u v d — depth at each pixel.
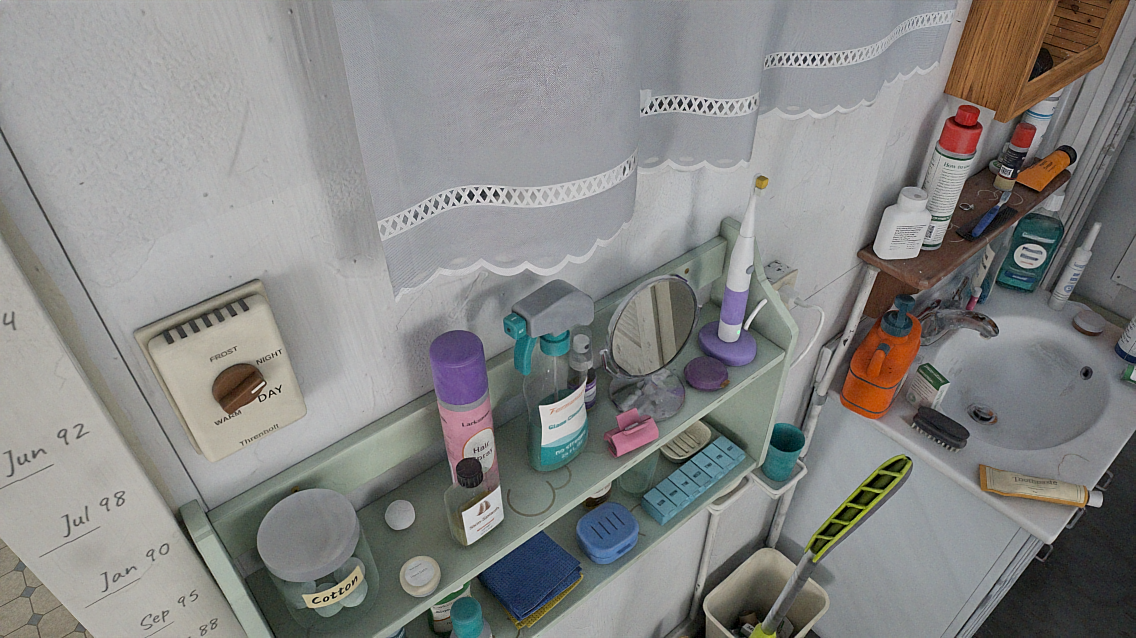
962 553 1.331
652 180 0.783
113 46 0.400
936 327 1.480
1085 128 2.190
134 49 0.408
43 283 0.440
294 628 0.650
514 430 0.827
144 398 0.530
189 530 0.579
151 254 0.476
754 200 0.782
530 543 0.933
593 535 0.939
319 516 0.619
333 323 0.605
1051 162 1.415
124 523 0.544
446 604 0.828
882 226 1.210
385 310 0.634
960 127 1.112
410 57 0.455
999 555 1.264
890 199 1.236
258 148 0.487
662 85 0.648
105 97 0.411
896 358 1.306
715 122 0.662
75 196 0.427
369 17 0.419
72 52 0.389
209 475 0.600
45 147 0.403
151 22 0.407
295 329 0.583
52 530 0.507
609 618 1.393
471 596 0.867
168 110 0.437
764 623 1.124
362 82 0.436
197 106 0.447
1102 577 1.920
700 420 1.131
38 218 0.420
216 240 0.501
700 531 1.472
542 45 0.469
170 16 0.412
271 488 0.636
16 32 0.367
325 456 0.663
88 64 0.397
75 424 0.479
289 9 0.453
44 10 0.370
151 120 0.434
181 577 0.610
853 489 1.495
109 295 0.471
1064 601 1.872
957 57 1.115
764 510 1.692
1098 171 2.227
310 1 0.459
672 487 1.007
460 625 0.775
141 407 0.527
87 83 0.401
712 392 0.868
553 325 0.658
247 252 0.521
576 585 0.922
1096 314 1.533
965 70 1.114
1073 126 2.226
